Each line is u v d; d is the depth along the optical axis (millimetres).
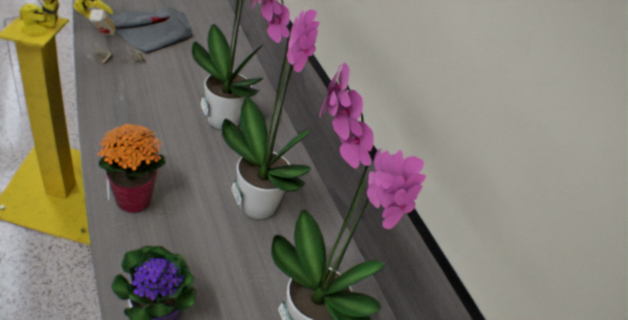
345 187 1257
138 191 1017
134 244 1020
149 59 1499
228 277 1017
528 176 720
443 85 875
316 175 1293
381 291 1076
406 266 1045
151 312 790
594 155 608
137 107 1330
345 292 879
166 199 1128
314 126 1381
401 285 1070
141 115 1311
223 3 1853
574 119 632
